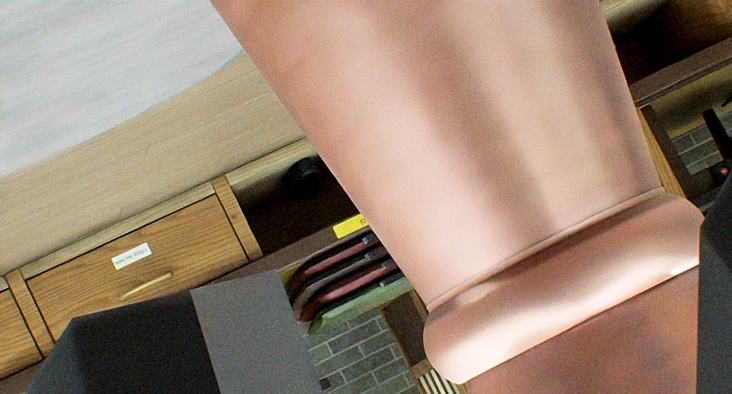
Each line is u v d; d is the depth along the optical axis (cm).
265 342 6.3
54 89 37.1
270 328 6.3
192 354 6.3
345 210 584.2
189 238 515.9
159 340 6.4
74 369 6.3
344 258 524.8
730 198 6.8
